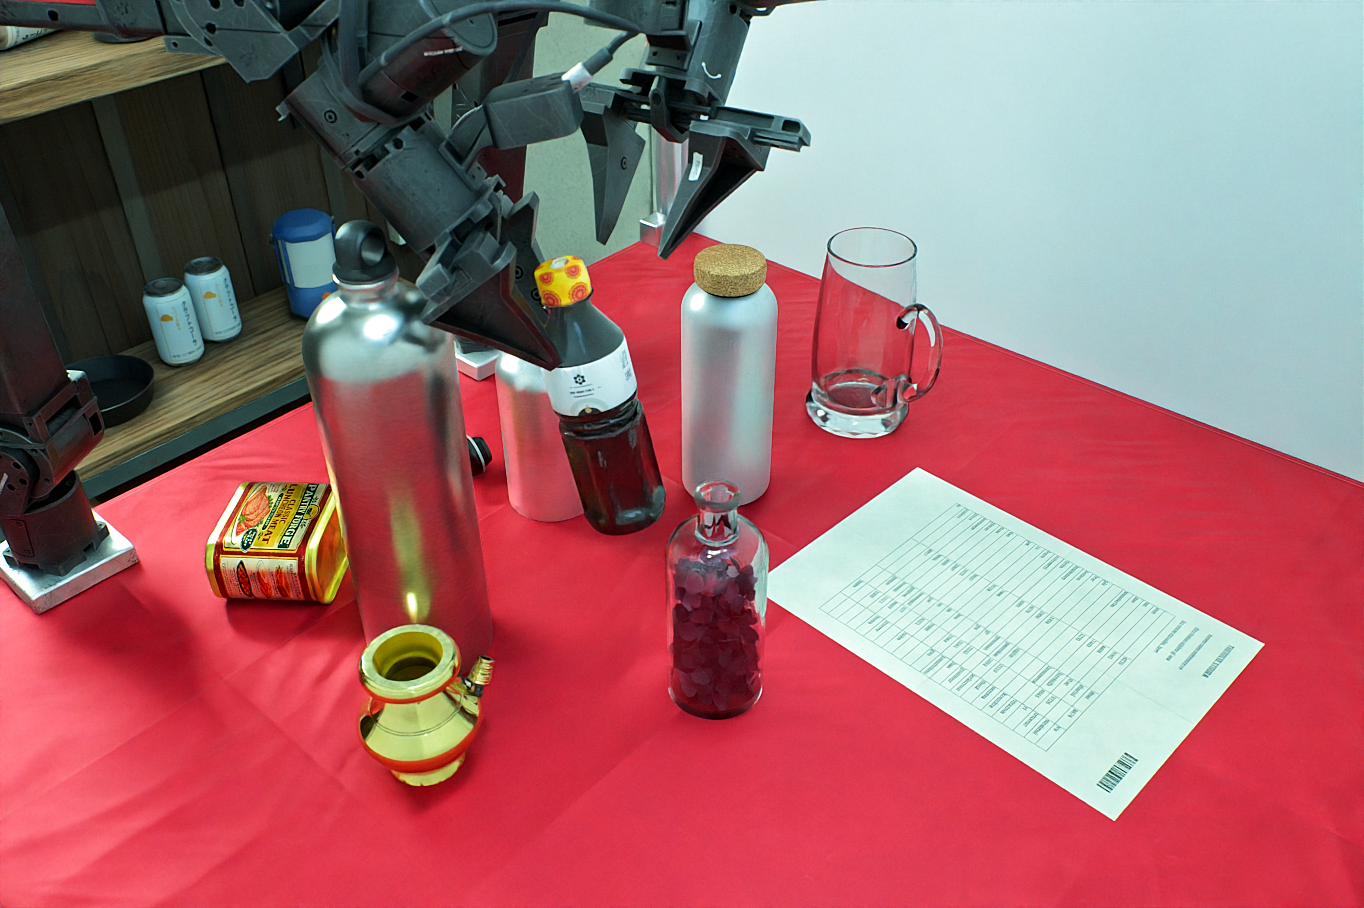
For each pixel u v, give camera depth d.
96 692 0.812
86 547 0.903
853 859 0.699
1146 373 1.075
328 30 0.614
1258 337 0.990
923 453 1.026
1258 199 0.941
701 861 0.699
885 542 0.931
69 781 0.751
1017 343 1.154
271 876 0.694
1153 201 0.999
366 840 0.713
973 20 1.036
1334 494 0.974
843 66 1.147
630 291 1.271
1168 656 0.828
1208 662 0.823
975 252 1.140
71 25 0.627
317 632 0.857
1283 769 0.748
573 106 0.633
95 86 1.397
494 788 0.743
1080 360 1.115
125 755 0.768
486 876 0.692
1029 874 0.689
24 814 0.731
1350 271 0.918
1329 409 0.977
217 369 1.786
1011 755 0.760
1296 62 0.879
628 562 0.915
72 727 0.787
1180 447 1.029
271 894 0.684
